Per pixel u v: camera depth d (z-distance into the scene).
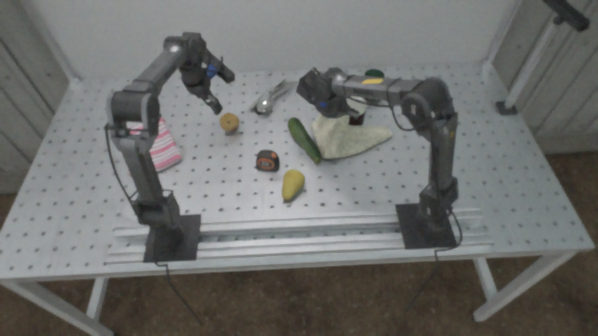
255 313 1.706
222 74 1.100
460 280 1.782
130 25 1.324
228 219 1.062
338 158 1.237
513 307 1.705
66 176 1.219
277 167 1.193
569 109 1.935
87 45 1.379
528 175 1.186
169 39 0.936
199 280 1.801
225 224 1.060
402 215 1.054
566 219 1.091
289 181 1.118
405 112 0.784
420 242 1.005
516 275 1.793
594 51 1.645
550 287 1.756
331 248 1.005
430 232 0.963
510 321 1.669
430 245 0.995
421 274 1.802
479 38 1.435
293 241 1.019
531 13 1.472
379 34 1.401
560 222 1.086
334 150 1.207
